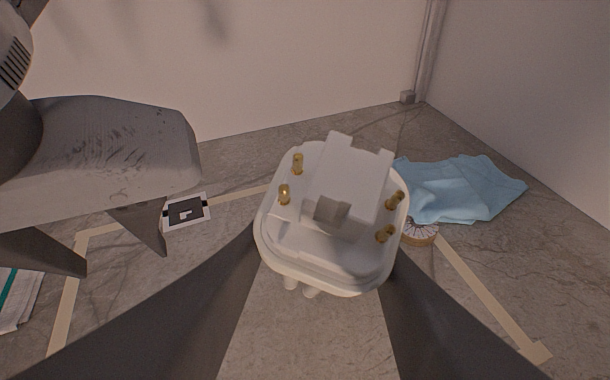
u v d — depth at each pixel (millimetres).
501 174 571
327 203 56
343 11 620
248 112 684
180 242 479
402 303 63
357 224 55
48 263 175
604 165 455
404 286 64
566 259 435
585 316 375
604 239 458
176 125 137
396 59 729
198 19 544
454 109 709
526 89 537
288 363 346
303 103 716
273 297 406
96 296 415
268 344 362
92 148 112
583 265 427
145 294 415
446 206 481
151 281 429
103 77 549
